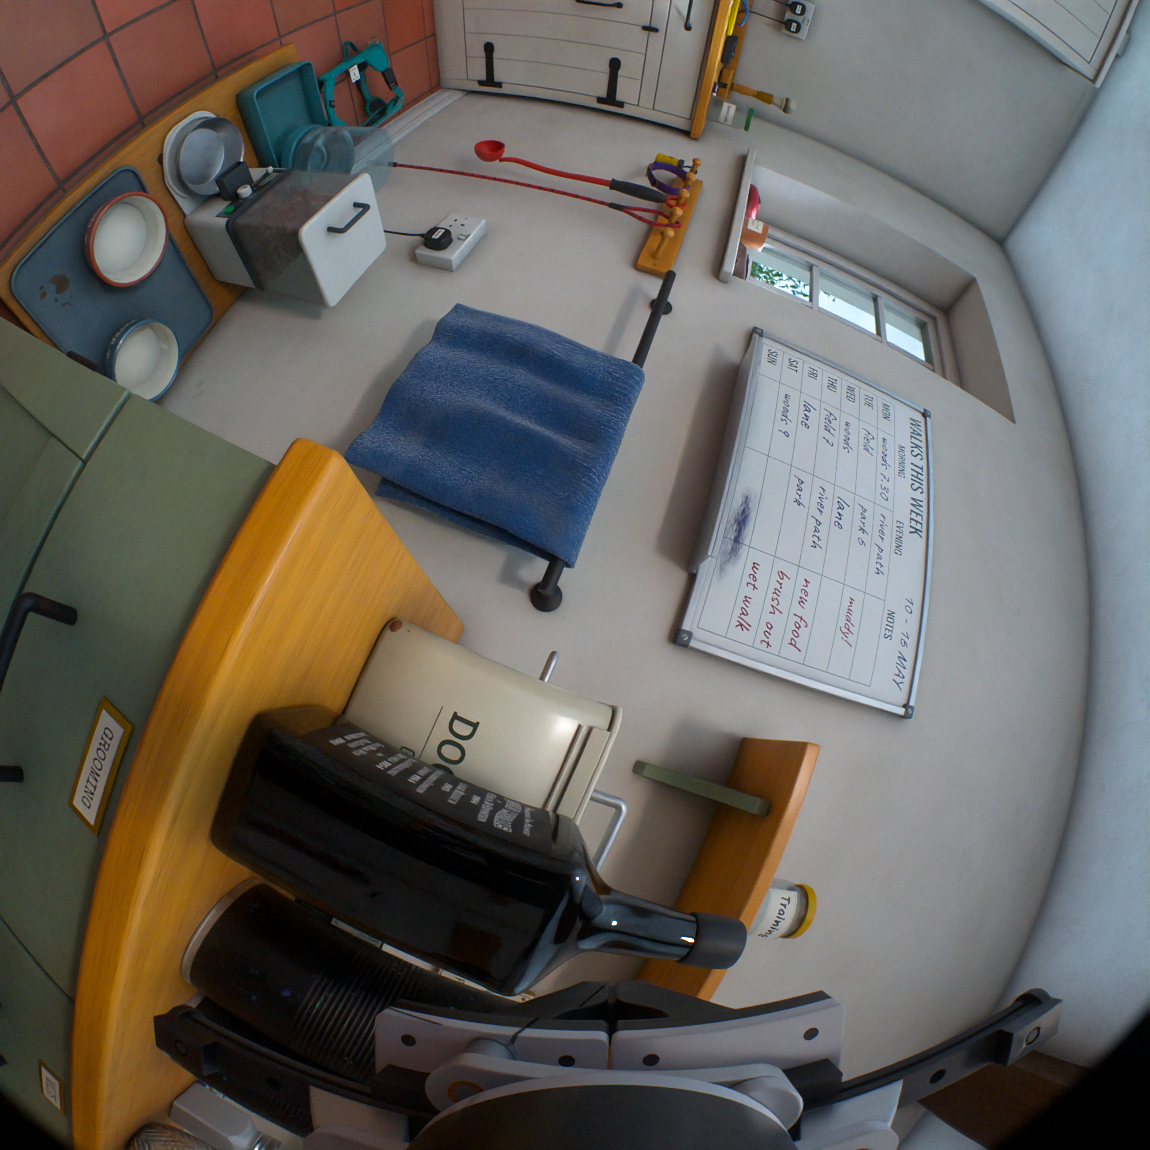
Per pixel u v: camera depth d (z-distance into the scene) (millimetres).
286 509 189
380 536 269
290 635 204
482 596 645
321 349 821
